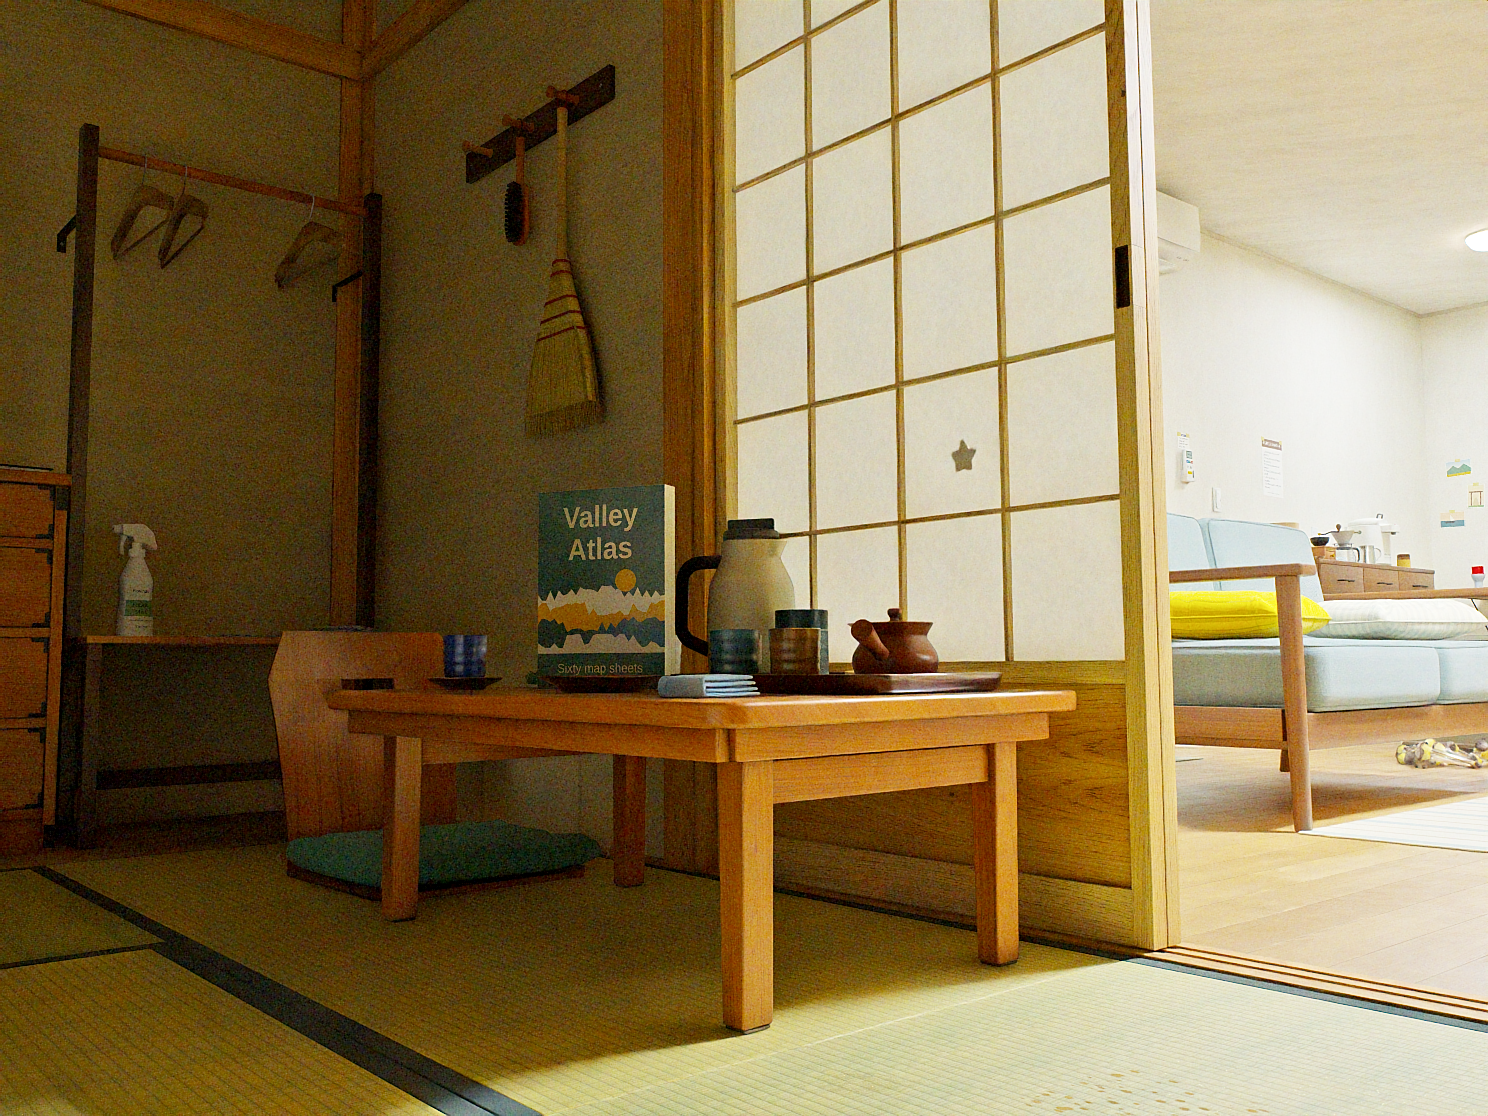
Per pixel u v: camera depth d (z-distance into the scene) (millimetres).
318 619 3370
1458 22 4350
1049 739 1748
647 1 2522
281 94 3403
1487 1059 1180
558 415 2579
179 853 2530
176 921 1856
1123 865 1651
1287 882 2119
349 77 3505
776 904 1957
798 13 2244
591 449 2595
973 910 1820
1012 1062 1180
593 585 1822
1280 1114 1041
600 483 2564
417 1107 1070
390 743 1857
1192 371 6266
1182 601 3094
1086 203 1764
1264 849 2488
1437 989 1413
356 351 3476
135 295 3131
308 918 1872
